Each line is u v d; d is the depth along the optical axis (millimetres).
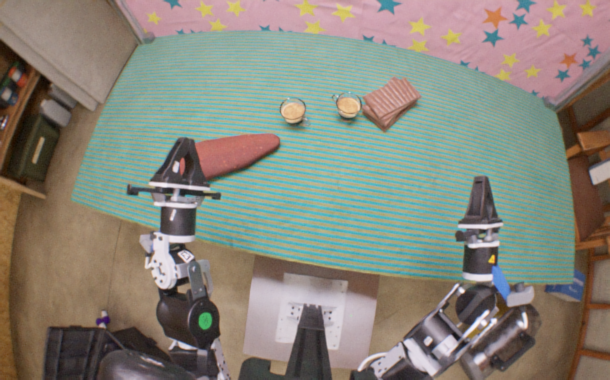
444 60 720
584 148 784
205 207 601
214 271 1312
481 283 336
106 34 1428
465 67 715
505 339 878
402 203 597
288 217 593
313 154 632
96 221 1386
